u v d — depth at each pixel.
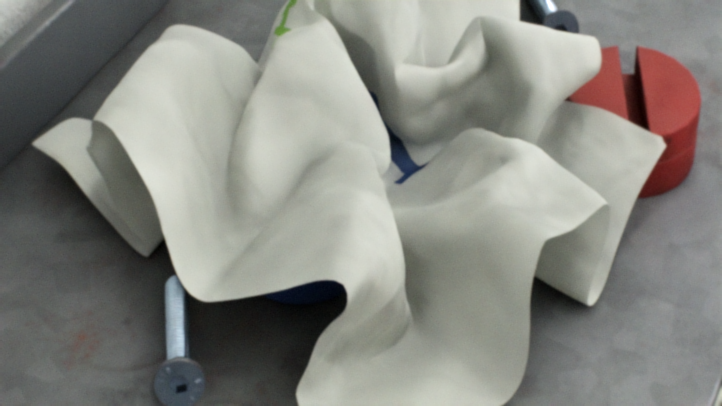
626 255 0.687
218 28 0.833
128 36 0.823
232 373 0.640
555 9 0.808
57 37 0.760
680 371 0.632
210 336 0.656
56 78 0.769
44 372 0.643
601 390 0.626
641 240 0.694
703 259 0.683
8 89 0.733
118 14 0.808
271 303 0.670
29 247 0.703
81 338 0.657
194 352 0.649
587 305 0.664
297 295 0.664
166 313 0.651
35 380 0.639
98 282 0.684
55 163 0.749
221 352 0.649
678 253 0.687
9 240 0.707
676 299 0.665
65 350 0.652
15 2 0.787
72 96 0.787
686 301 0.663
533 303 0.666
